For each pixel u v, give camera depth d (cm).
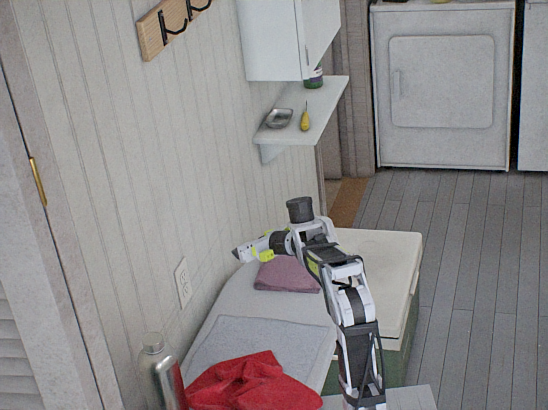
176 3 191.3
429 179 437.6
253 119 254.0
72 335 99.2
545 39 389.8
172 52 194.8
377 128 436.8
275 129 257.4
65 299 97.5
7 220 89.7
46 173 92.2
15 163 86.4
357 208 420.8
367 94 422.0
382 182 440.6
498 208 405.6
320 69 278.9
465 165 436.8
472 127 421.3
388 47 414.5
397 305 289.1
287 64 239.5
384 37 412.3
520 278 356.1
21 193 87.6
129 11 173.3
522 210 401.6
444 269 367.9
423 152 439.8
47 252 93.2
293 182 300.9
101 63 163.2
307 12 235.8
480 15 393.3
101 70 163.3
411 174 444.3
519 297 345.1
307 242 181.3
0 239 91.3
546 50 392.3
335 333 206.1
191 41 205.3
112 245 171.3
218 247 230.6
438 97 417.9
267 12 232.7
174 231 201.1
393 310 287.0
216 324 214.2
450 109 419.5
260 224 266.0
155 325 193.4
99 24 161.7
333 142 436.5
